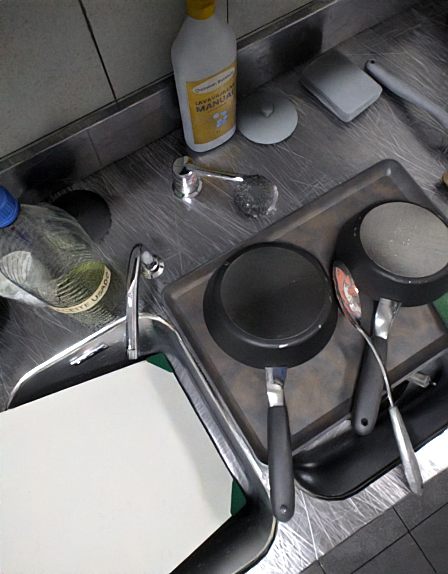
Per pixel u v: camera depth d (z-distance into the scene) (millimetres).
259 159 712
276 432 548
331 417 582
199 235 674
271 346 544
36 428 591
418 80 751
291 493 528
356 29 768
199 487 689
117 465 629
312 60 770
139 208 691
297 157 711
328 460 744
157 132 710
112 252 669
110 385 699
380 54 770
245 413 591
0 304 649
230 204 688
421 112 731
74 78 562
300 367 608
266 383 572
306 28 694
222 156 715
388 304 585
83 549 541
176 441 713
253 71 712
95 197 689
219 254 645
